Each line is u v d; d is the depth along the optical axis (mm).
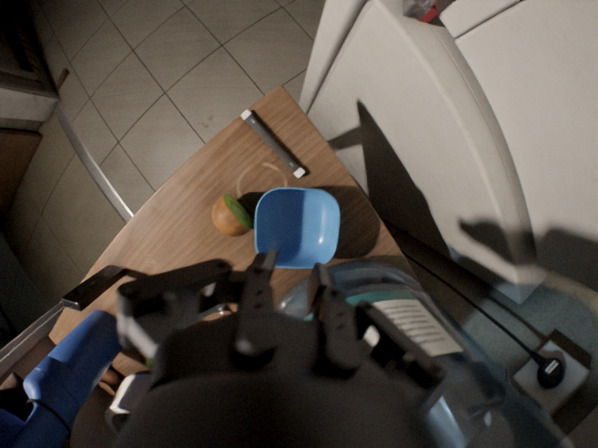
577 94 93
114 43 756
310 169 308
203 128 938
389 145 413
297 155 301
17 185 830
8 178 730
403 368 83
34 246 964
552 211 187
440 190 350
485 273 365
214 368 55
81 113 829
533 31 92
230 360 60
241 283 112
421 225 546
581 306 218
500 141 218
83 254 1020
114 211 985
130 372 377
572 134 117
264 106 281
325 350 67
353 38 254
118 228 1009
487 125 212
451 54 188
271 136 292
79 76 769
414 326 178
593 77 72
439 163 302
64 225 965
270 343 61
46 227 950
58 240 980
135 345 69
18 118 591
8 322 1079
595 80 72
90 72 776
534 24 87
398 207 626
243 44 853
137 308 66
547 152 156
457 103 203
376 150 488
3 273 968
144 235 309
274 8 813
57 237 975
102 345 281
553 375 160
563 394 143
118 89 832
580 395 138
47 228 952
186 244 318
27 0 500
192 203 304
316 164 307
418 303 216
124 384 316
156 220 305
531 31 94
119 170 939
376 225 336
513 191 237
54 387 164
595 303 199
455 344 154
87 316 312
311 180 312
